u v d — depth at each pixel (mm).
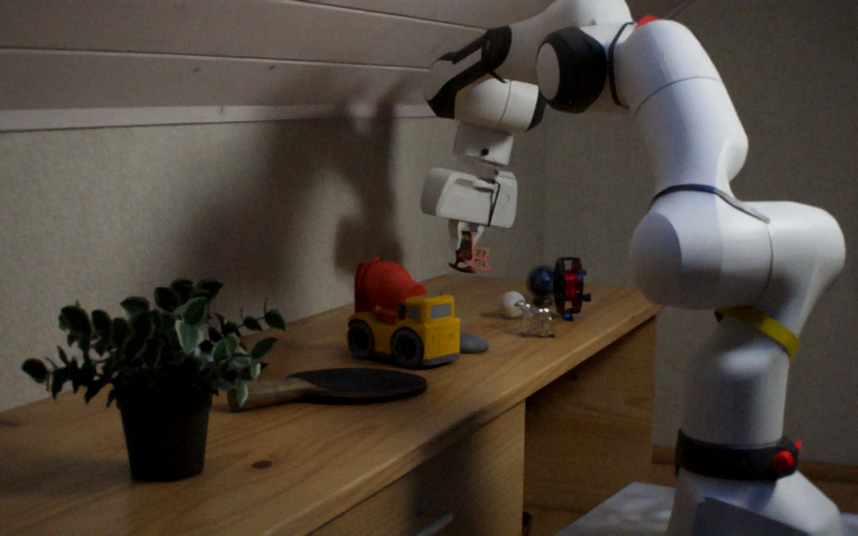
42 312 1390
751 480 1244
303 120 1919
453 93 1790
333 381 1444
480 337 1693
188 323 1056
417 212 2331
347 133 2055
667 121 1309
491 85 1814
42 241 1384
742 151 1305
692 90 1312
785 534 1224
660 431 2958
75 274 1442
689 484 1281
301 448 1210
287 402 1396
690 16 2809
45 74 1281
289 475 1120
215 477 1109
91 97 1407
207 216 1693
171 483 1088
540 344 1742
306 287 1960
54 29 1204
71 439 1222
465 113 1829
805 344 2786
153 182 1574
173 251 1624
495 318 1951
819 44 2692
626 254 2943
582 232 2983
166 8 1315
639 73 1351
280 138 1859
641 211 2916
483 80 1727
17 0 1107
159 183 1586
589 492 2351
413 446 1223
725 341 1278
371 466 1152
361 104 2073
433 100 1823
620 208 2936
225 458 1170
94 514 996
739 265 1213
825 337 2764
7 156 1320
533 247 2953
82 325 1015
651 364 2271
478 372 1560
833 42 2678
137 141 1537
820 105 2708
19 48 1200
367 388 1407
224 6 1400
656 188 1302
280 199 1870
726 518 1248
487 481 1442
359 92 2005
